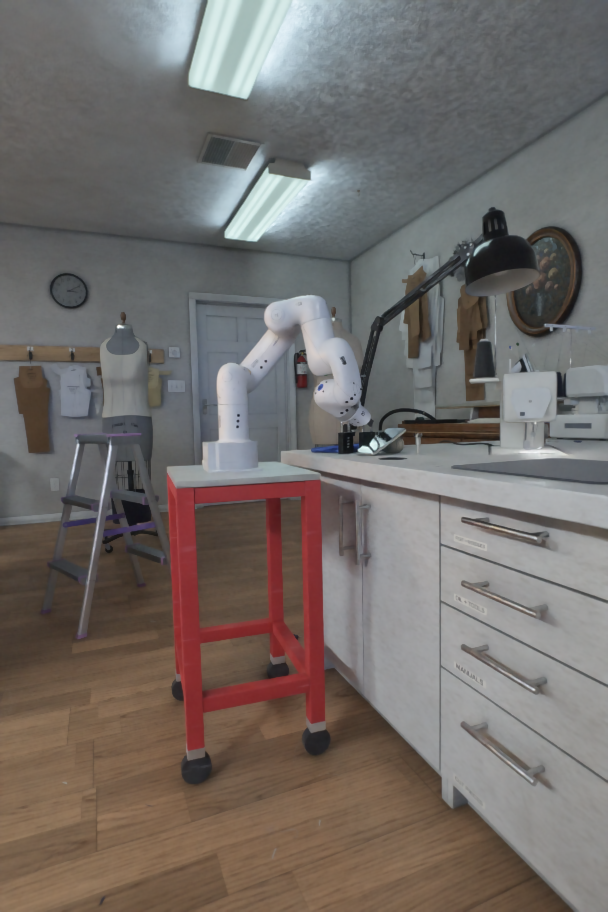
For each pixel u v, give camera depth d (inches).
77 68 92.33
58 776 46.27
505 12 81.60
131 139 116.31
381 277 188.57
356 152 124.61
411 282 164.01
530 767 32.28
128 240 177.06
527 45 89.11
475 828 39.29
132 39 85.69
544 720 31.07
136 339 132.48
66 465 173.40
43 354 168.10
